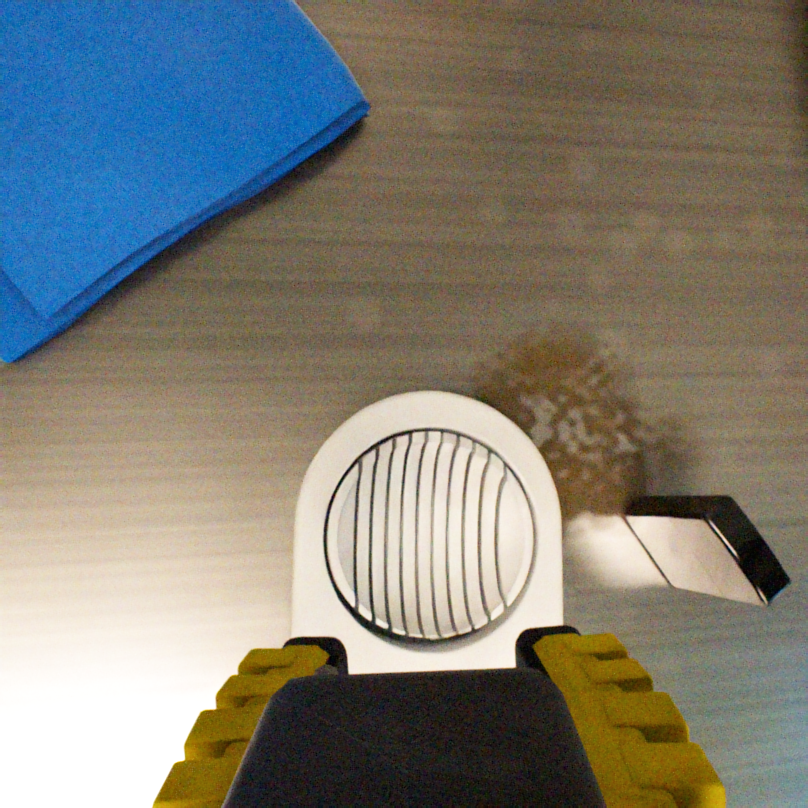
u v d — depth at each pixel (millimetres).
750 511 284
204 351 253
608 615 267
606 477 274
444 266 274
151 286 252
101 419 243
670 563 261
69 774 227
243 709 114
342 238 268
